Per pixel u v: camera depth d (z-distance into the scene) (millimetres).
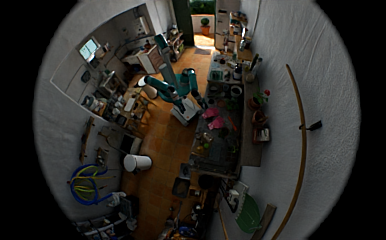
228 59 1668
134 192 1581
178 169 1799
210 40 3671
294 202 128
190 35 3091
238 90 1337
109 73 2081
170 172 1781
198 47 3435
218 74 1507
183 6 1948
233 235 367
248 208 406
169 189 1630
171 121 2229
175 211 1409
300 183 152
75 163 608
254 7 646
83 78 1294
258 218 260
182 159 1877
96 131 1149
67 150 497
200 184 1542
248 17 998
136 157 1462
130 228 941
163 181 1705
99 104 1236
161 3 1521
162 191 1613
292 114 350
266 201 327
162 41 665
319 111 170
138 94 1696
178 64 3042
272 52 535
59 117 389
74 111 676
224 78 1466
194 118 2152
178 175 1748
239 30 1465
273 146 475
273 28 428
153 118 2301
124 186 1630
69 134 579
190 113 2023
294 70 320
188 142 2010
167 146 2006
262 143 605
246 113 708
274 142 475
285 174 292
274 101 546
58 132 360
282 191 256
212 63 1636
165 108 2382
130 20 1505
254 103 644
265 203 324
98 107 1303
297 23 160
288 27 252
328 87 112
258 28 722
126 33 1914
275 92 538
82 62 1100
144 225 1177
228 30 2180
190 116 1997
